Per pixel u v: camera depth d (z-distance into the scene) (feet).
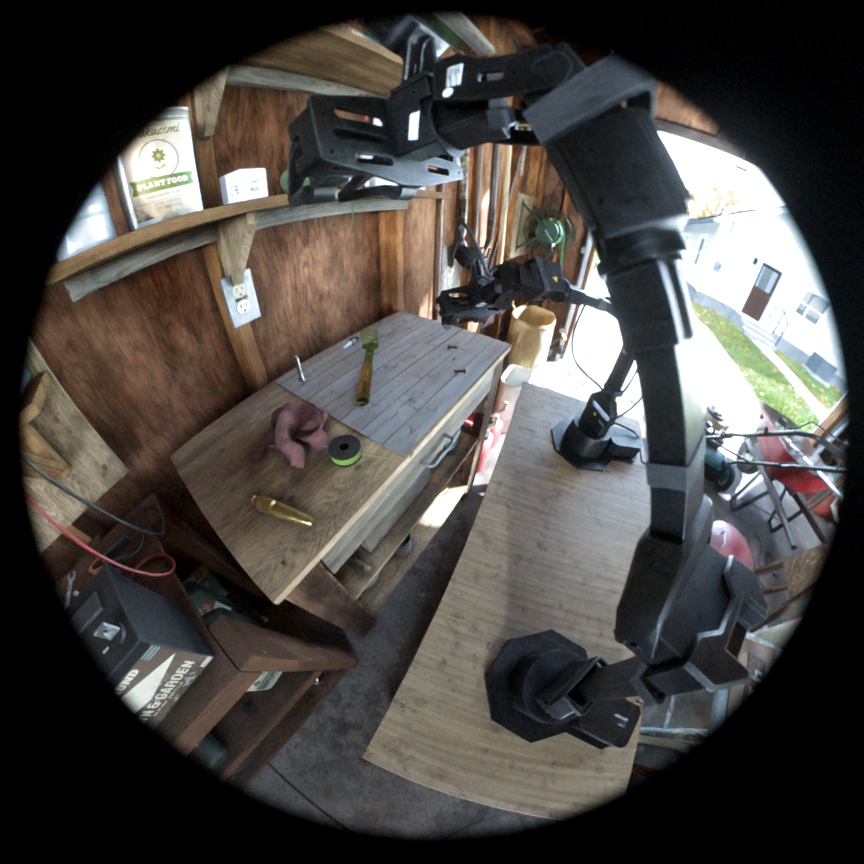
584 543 1.868
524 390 3.208
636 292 0.291
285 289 2.231
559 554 1.814
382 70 1.030
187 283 1.441
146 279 1.162
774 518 3.862
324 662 1.697
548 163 5.064
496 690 1.155
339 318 2.993
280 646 1.251
